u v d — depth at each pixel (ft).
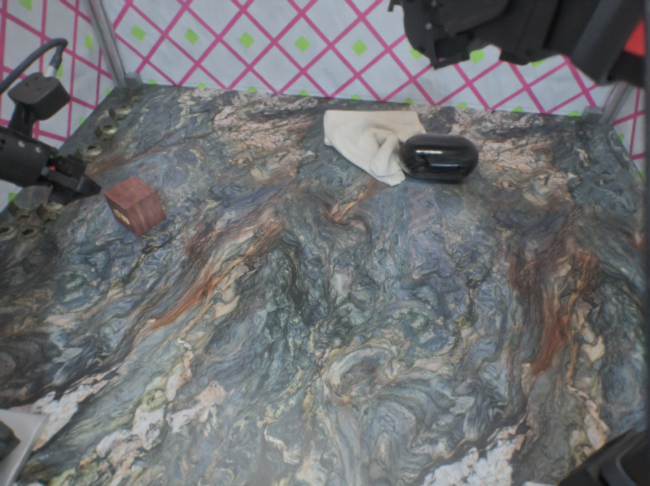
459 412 1.680
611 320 1.972
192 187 2.559
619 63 0.686
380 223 2.375
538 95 3.074
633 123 2.824
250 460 1.554
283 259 2.193
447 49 1.046
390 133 2.867
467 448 1.591
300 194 2.529
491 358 1.836
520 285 2.100
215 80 3.302
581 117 3.123
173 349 1.847
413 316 1.973
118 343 1.863
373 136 2.852
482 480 1.520
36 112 1.578
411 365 1.810
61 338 1.875
